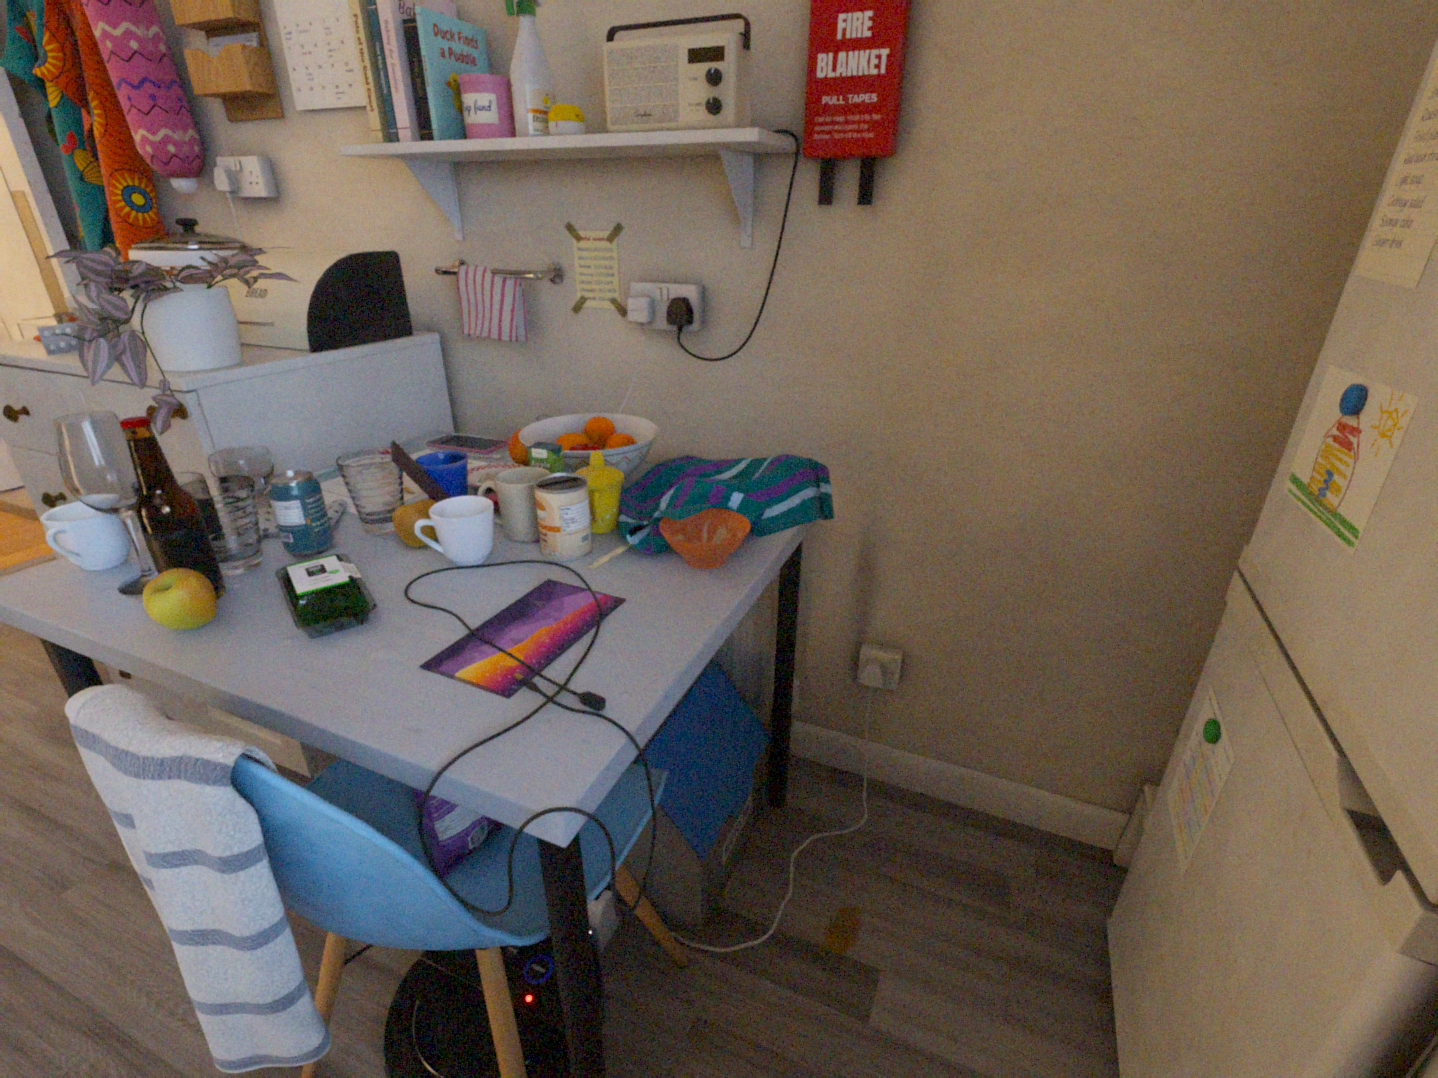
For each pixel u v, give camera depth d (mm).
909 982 1177
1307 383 1013
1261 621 806
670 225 1302
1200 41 917
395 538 1048
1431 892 459
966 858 1408
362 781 976
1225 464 1094
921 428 1262
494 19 1283
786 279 1255
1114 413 1128
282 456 1308
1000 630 1354
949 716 1477
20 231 1858
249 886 540
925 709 1494
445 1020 1032
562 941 696
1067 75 985
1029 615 1319
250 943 557
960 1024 1116
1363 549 619
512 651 772
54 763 1629
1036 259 1088
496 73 1322
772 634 1479
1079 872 1380
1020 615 1326
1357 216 922
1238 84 919
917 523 1337
